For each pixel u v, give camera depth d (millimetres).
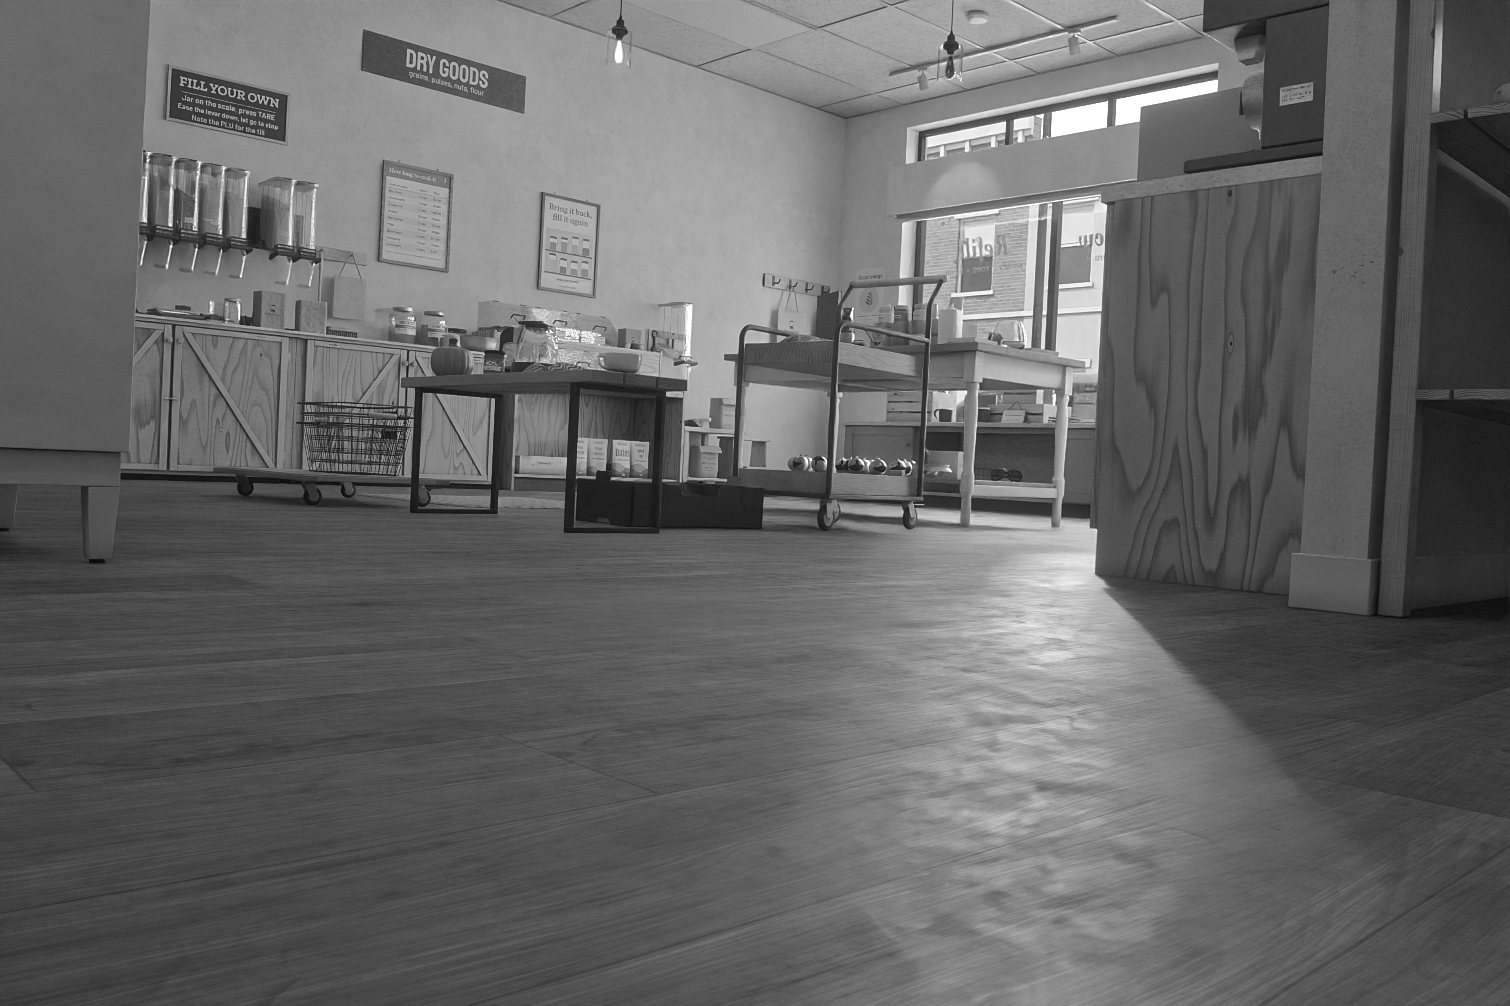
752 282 9136
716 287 8894
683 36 8041
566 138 7936
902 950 524
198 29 6319
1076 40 7463
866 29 7742
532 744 869
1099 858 667
